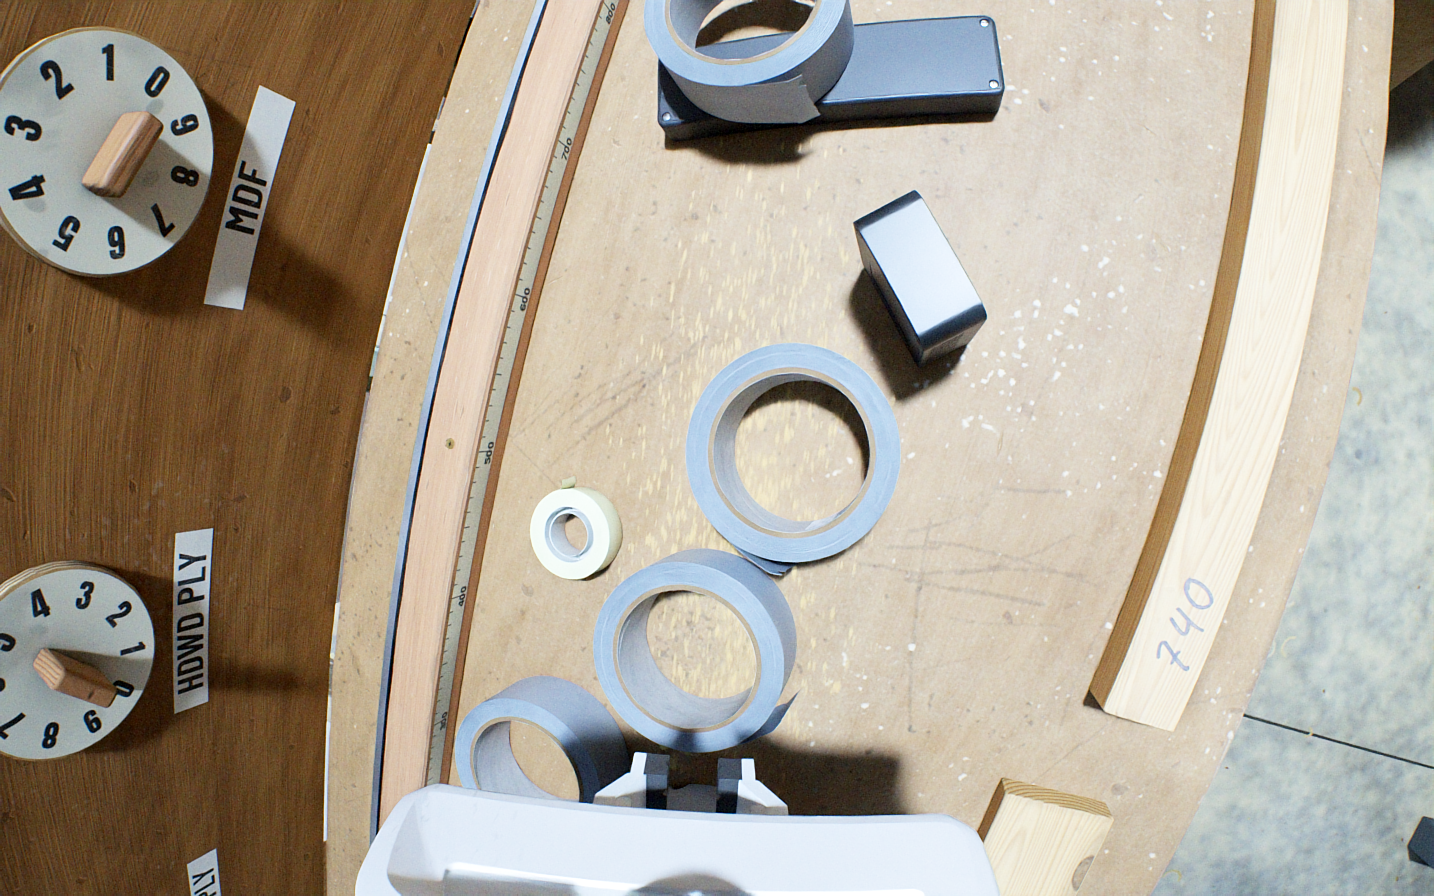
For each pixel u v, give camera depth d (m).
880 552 0.363
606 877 0.174
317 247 0.376
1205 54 0.286
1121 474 0.321
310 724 0.480
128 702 0.302
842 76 0.325
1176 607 0.288
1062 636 0.335
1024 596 0.340
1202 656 0.284
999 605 0.345
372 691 0.480
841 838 0.195
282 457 0.399
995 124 0.327
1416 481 0.908
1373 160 0.260
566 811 0.202
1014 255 0.331
